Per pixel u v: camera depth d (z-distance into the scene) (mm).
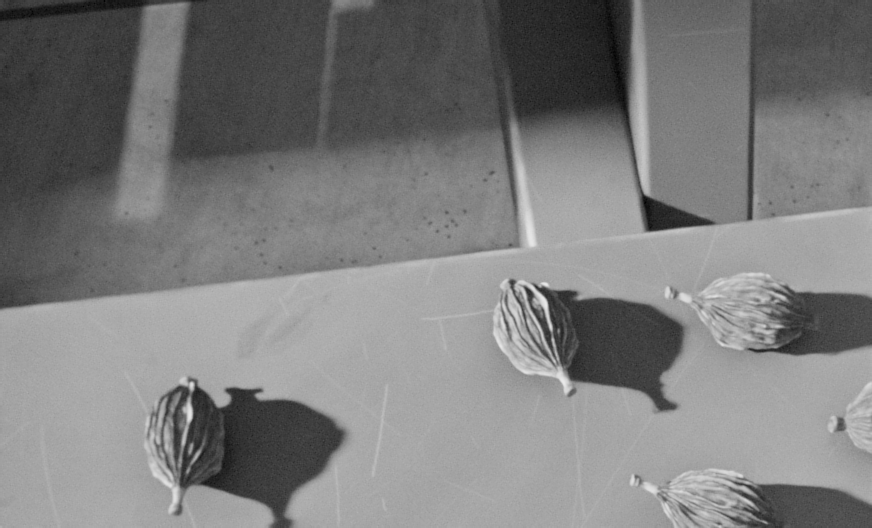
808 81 1044
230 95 1032
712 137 520
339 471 449
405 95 1035
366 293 472
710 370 464
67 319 468
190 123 1023
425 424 455
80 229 990
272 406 457
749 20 494
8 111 1025
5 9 1060
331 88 1036
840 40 1058
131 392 458
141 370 461
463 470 450
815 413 459
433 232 993
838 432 456
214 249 985
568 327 453
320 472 449
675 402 459
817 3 1070
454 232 993
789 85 1042
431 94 1035
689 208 537
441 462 451
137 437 452
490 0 576
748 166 530
